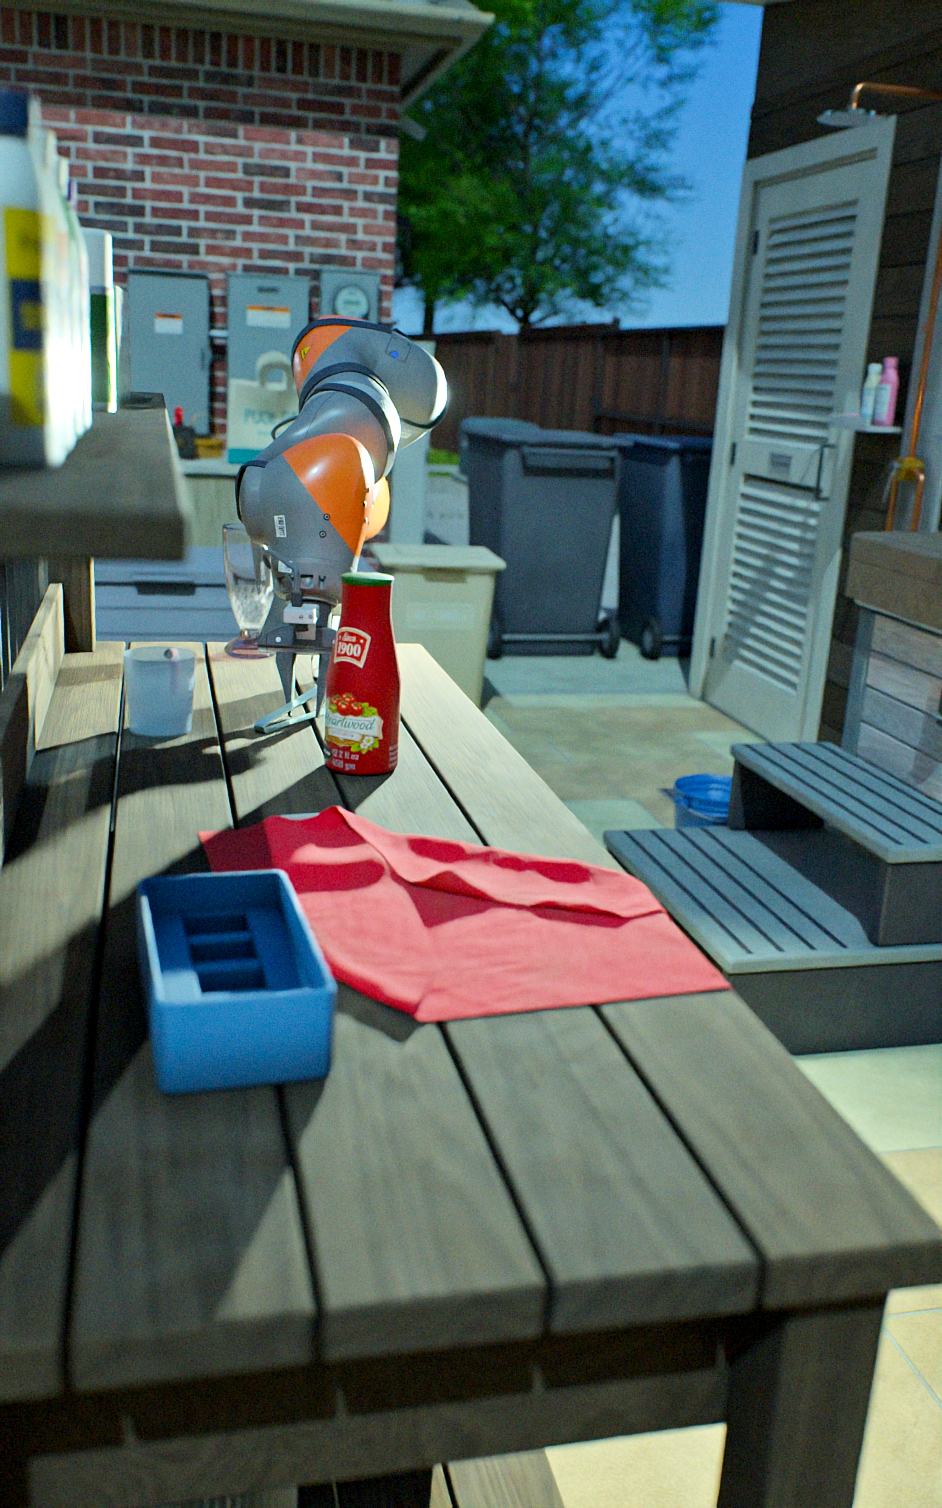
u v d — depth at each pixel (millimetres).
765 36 5025
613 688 5847
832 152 4521
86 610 1879
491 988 939
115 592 4527
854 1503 757
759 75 5078
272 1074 796
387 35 6122
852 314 4450
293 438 1701
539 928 1045
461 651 5040
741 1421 768
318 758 1458
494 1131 767
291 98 6320
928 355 3900
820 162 4606
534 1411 760
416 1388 736
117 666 1822
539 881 1135
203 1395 705
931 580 2987
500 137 23745
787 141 4852
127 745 1464
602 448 6144
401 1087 806
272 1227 670
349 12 5975
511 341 17088
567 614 6368
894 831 2730
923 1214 712
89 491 566
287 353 6494
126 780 1346
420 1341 630
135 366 6374
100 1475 704
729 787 3830
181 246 6390
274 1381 713
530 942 1018
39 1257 638
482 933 1029
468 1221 684
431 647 5013
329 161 6437
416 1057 842
